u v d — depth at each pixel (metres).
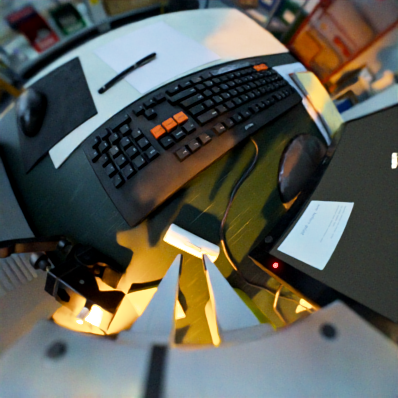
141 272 0.178
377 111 0.138
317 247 0.102
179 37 0.196
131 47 0.175
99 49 0.161
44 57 0.628
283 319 0.219
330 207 0.122
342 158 0.159
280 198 0.224
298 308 0.234
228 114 0.183
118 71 0.171
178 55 0.193
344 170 0.139
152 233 0.184
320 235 0.109
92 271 0.134
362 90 0.601
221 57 0.213
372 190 0.084
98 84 0.165
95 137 0.147
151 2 0.755
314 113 0.257
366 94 0.593
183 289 0.188
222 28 0.222
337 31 0.774
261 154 0.220
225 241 0.202
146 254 0.181
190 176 0.168
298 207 0.166
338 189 0.129
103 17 0.659
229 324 0.054
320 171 0.182
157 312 0.062
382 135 0.105
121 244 0.174
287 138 0.235
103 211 0.171
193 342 0.186
